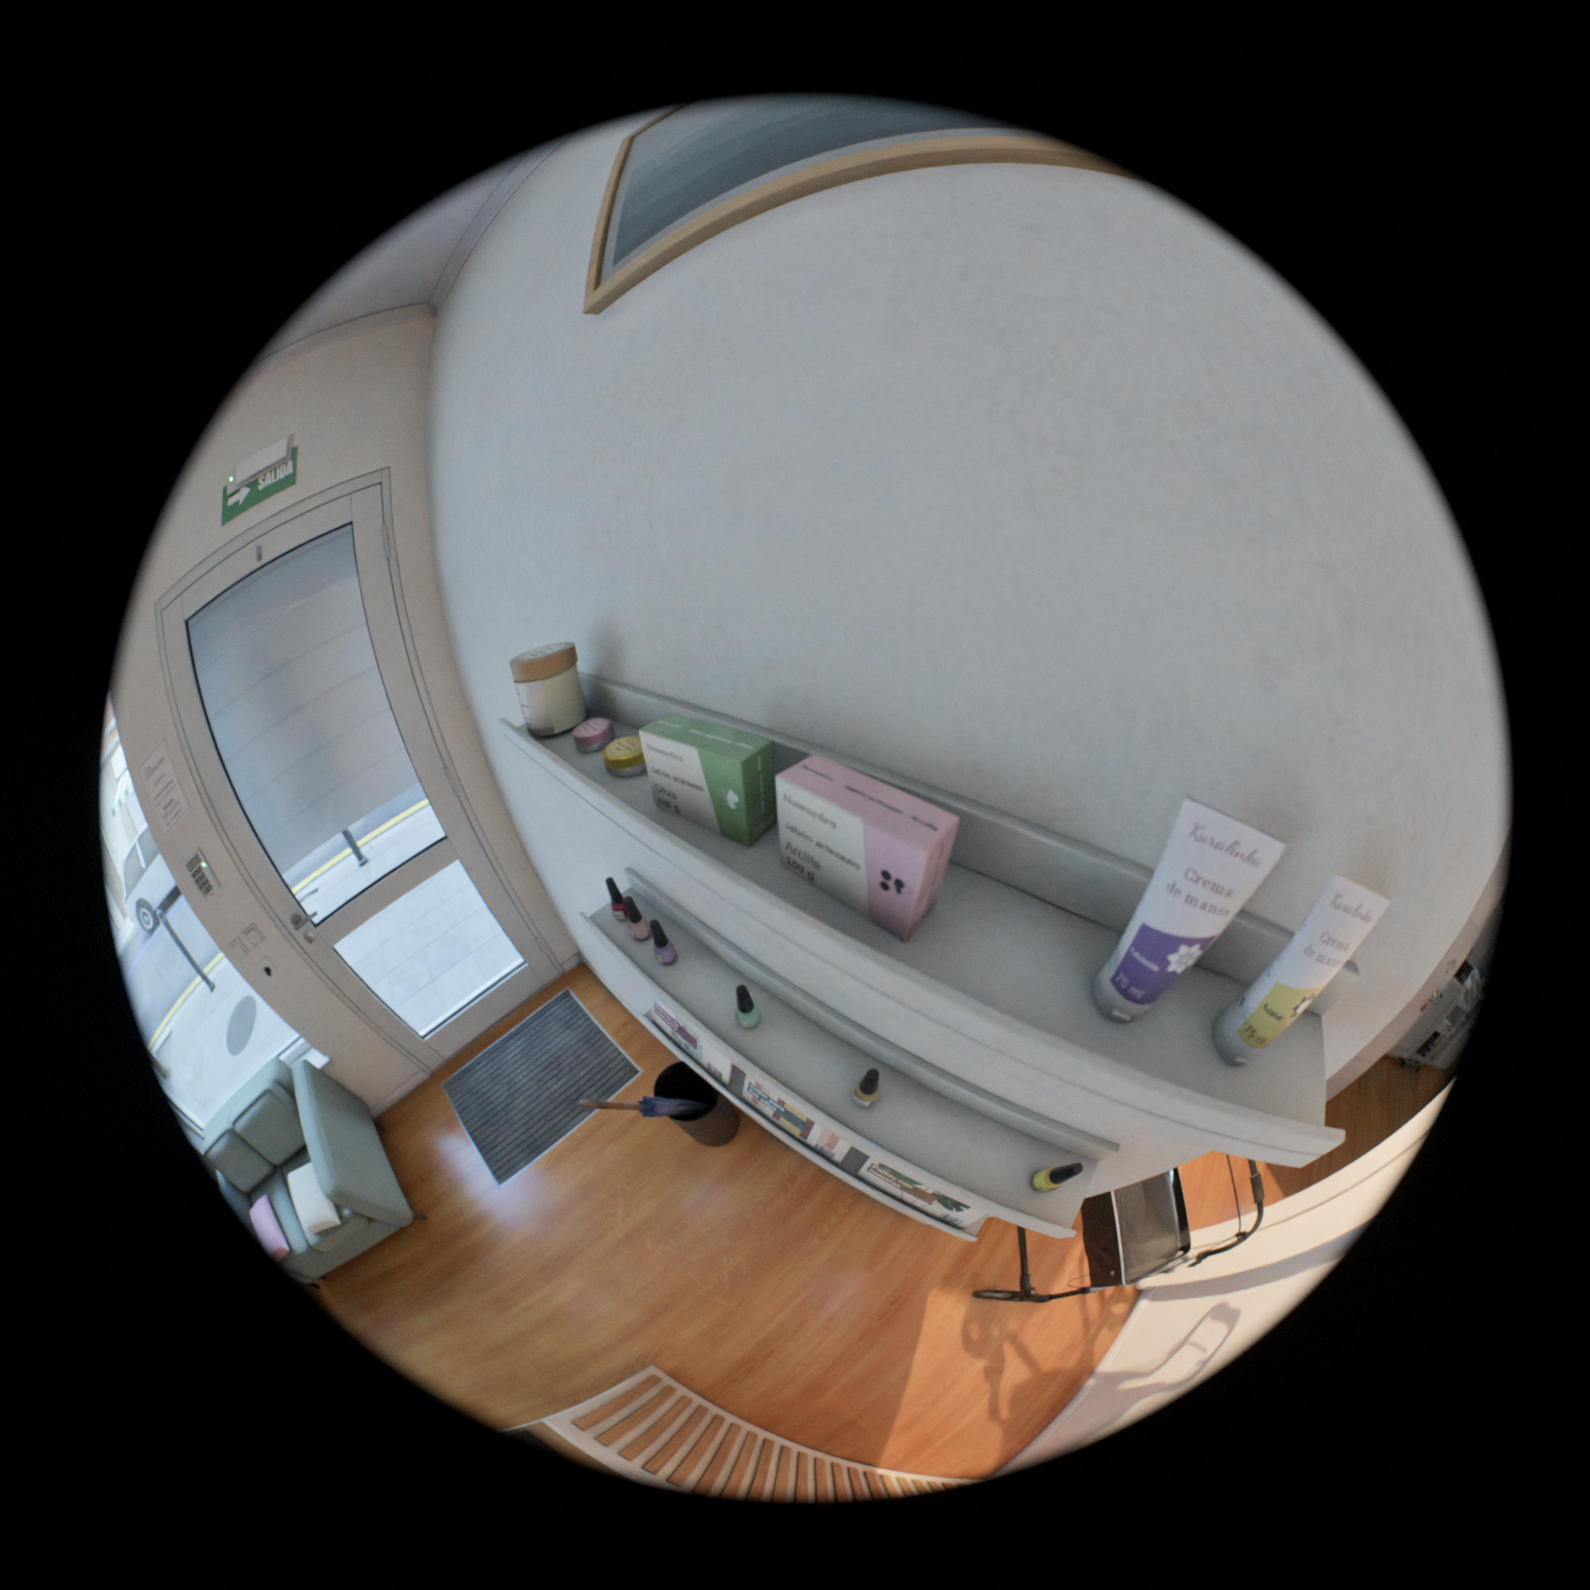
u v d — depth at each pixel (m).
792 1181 1.127
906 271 0.092
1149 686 0.144
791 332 0.142
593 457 0.275
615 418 0.239
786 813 0.219
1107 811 0.182
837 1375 0.440
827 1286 0.774
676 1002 0.474
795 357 0.152
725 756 0.228
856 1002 0.413
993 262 0.069
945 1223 0.435
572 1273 0.686
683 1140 1.240
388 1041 1.031
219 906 0.374
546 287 0.174
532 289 0.180
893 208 0.060
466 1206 0.767
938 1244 0.878
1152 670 0.140
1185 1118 0.095
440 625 0.963
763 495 0.213
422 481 0.689
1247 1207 0.474
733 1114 1.230
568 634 0.434
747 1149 1.230
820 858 0.216
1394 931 0.061
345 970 0.871
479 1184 0.876
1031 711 0.187
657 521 0.271
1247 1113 0.076
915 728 0.232
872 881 0.195
